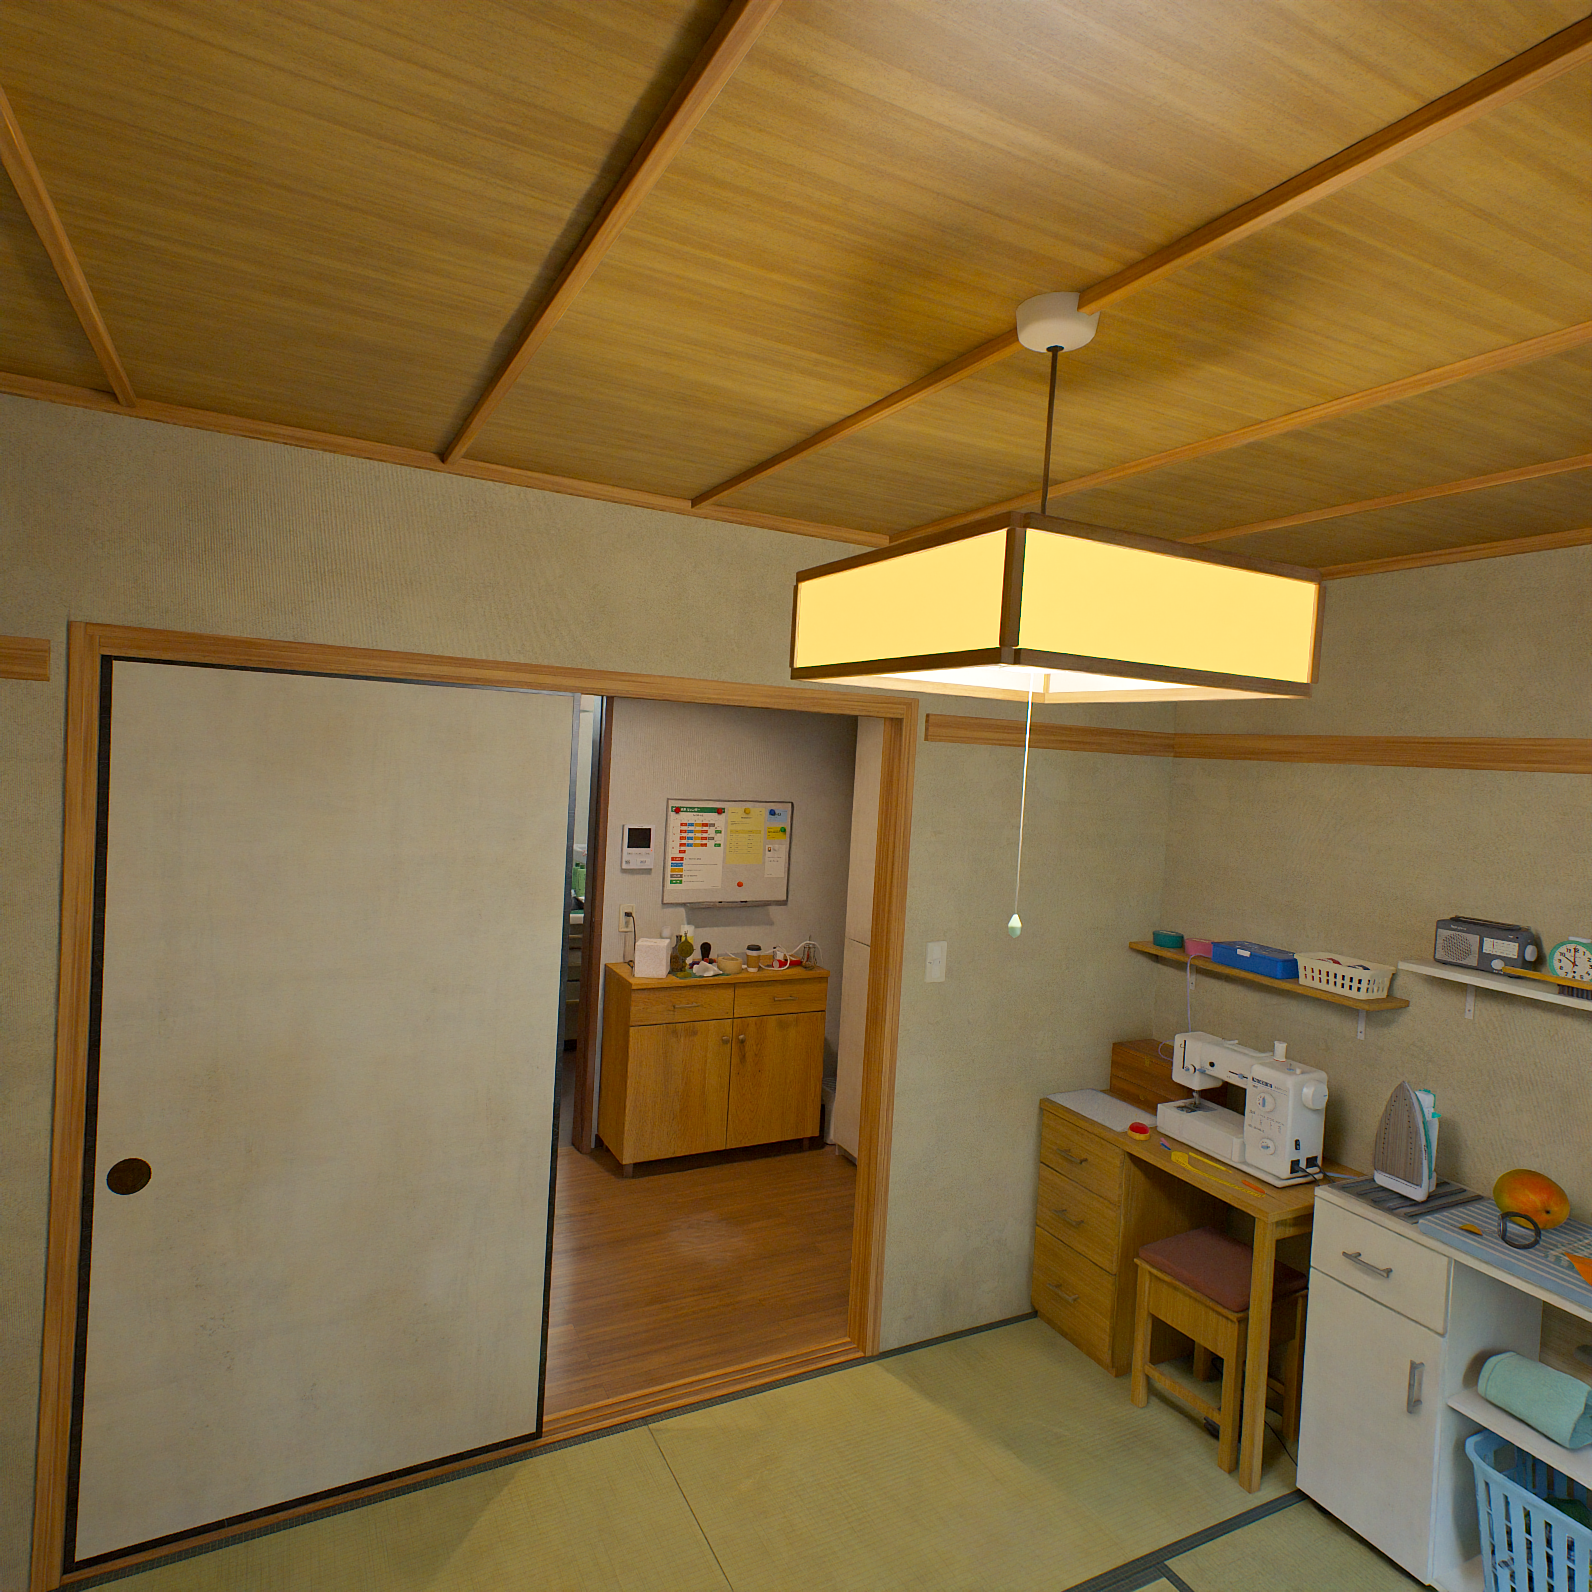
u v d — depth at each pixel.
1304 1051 2.899
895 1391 2.774
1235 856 3.122
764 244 1.212
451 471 2.227
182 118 1.040
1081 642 1.083
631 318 1.445
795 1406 2.686
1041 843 3.111
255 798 2.131
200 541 2.036
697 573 2.530
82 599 1.954
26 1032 1.958
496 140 1.037
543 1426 2.556
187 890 2.086
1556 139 0.952
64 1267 2.009
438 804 2.301
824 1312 3.136
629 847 4.242
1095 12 0.818
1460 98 0.885
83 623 1.951
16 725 1.920
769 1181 4.048
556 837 2.432
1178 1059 2.896
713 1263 3.389
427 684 2.273
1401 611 2.693
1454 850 2.555
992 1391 2.800
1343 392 1.577
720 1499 2.348
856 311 1.379
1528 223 1.091
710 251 1.237
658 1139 4.020
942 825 2.932
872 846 4.138
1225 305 1.306
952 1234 3.045
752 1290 3.237
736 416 1.841
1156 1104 3.083
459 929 2.341
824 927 4.741
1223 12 0.812
